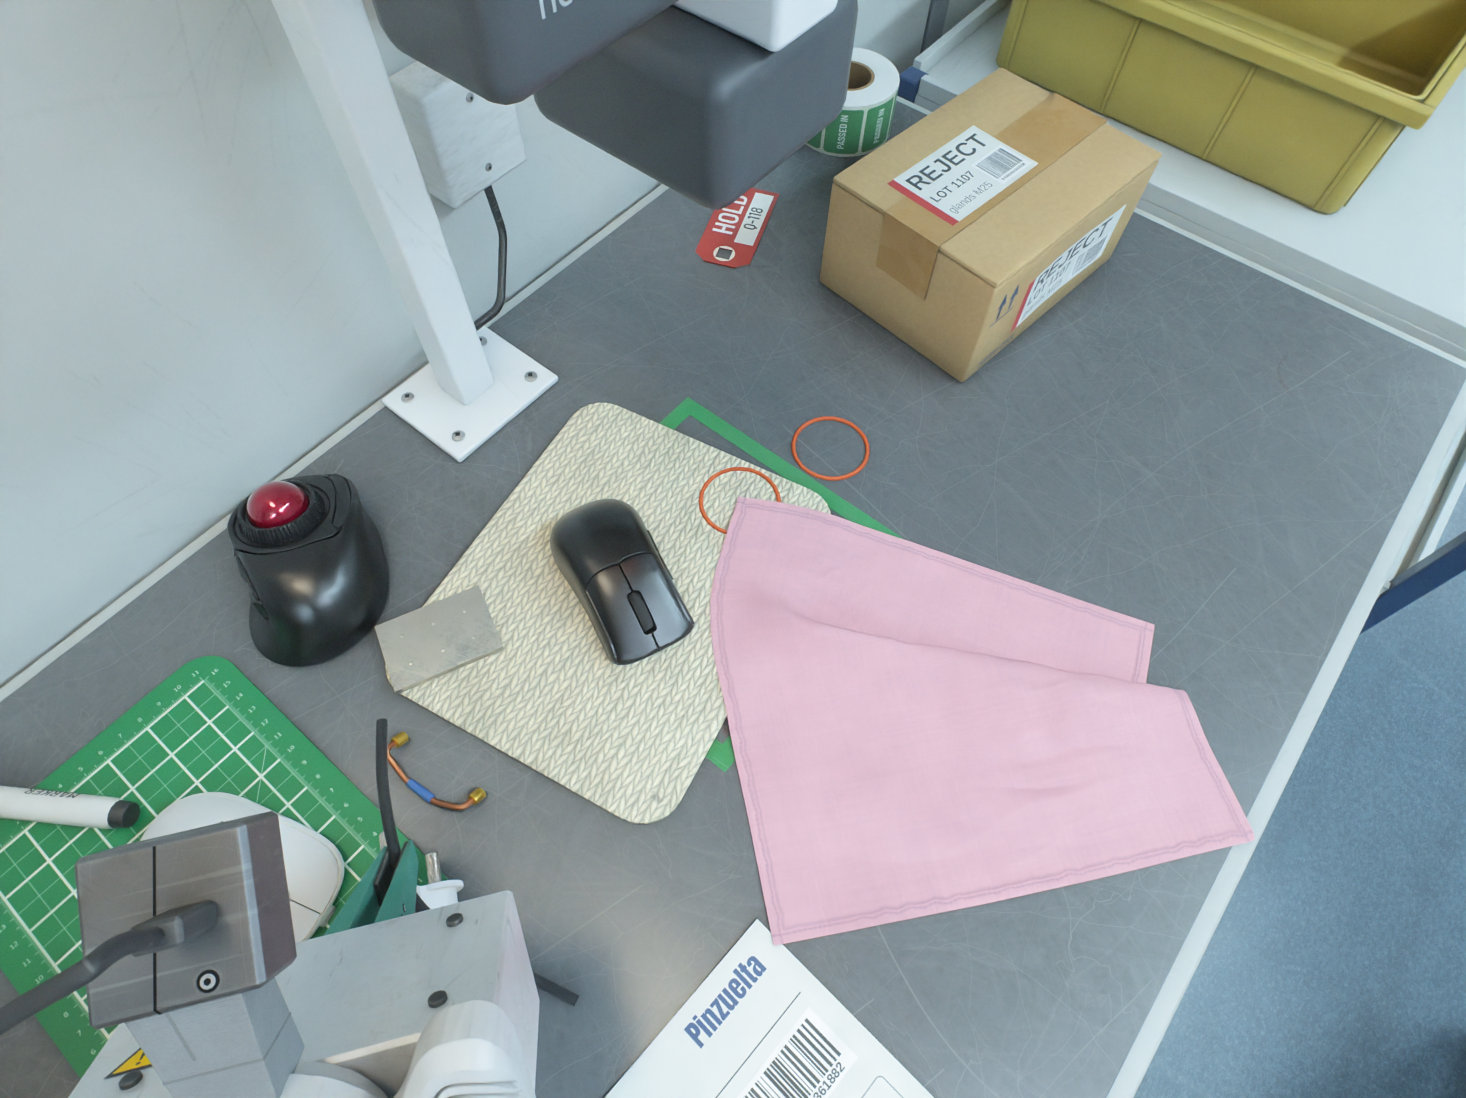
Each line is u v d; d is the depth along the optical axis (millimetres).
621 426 619
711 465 602
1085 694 509
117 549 567
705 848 480
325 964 301
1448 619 1486
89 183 433
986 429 626
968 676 519
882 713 517
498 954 291
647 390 642
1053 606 554
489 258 684
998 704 511
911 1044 433
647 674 525
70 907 460
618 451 608
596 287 695
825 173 767
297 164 513
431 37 164
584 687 521
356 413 666
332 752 506
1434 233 797
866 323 677
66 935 453
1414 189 828
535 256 725
